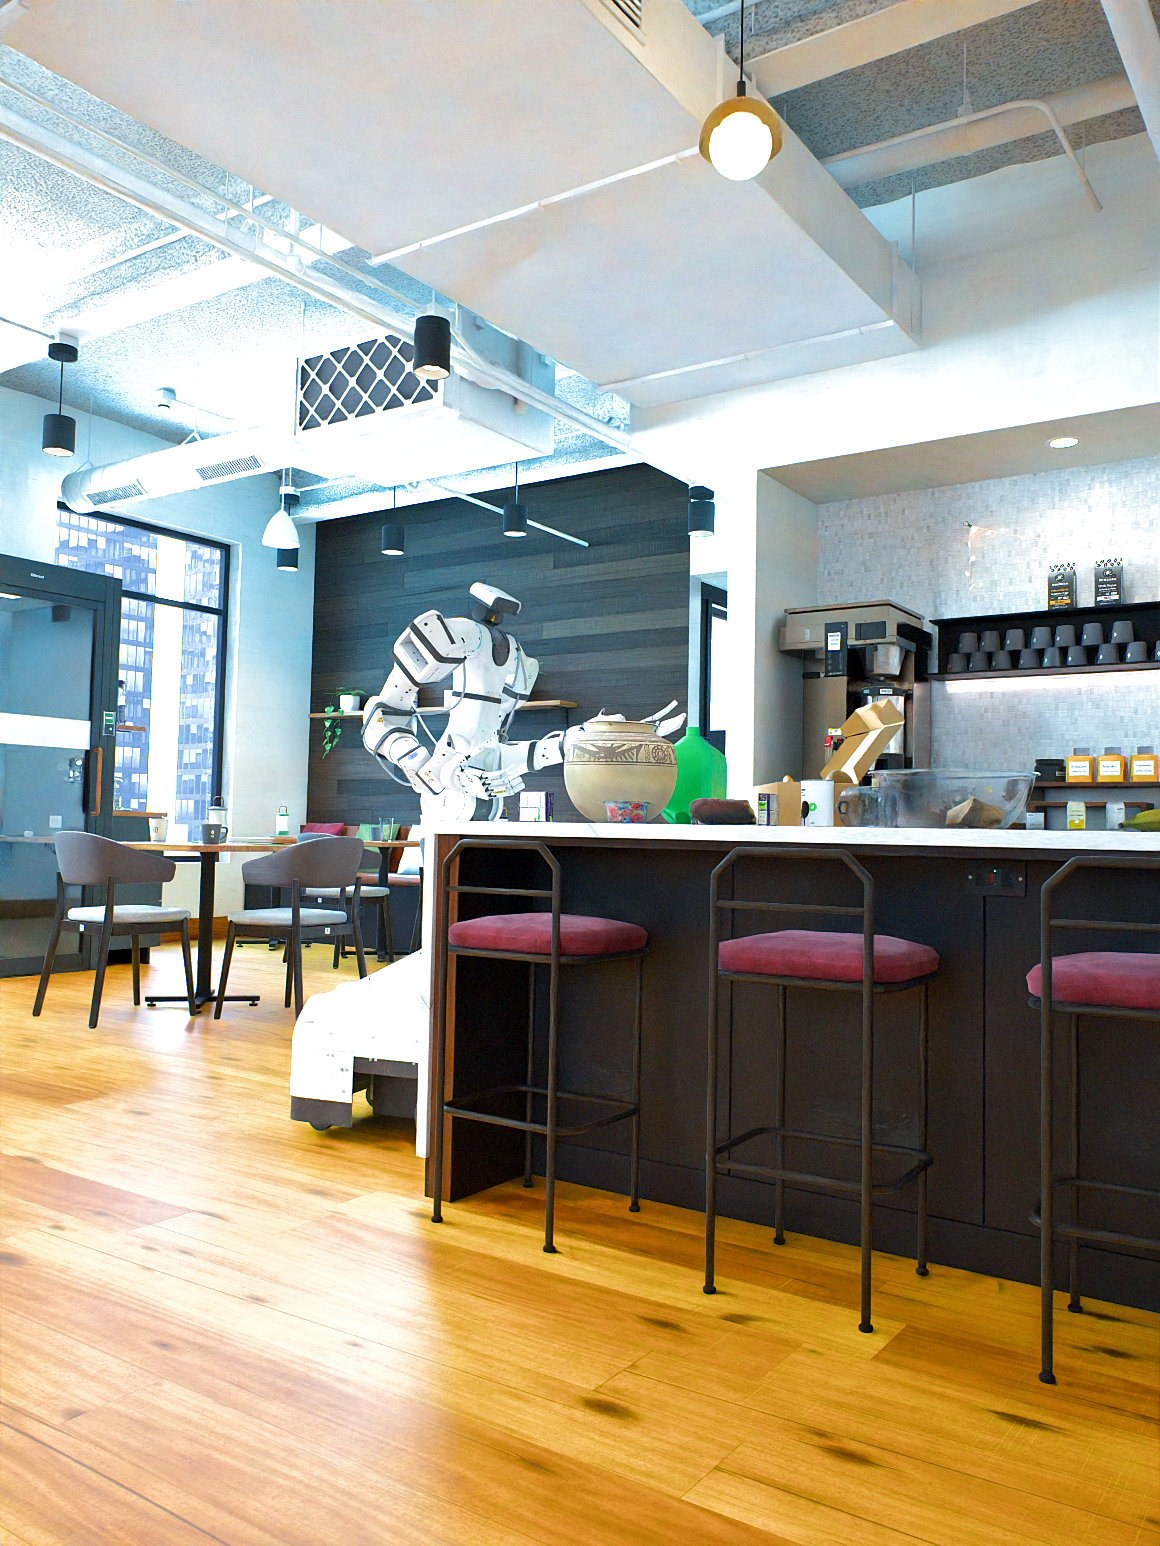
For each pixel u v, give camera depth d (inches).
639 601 312.01
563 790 322.18
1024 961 91.13
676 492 307.60
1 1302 82.64
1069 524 208.73
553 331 193.37
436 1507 58.81
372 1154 121.79
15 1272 88.16
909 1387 72.66
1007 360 189.84
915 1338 79.78
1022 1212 90.18
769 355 201.28
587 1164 112.40
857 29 138.69
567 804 321.20
